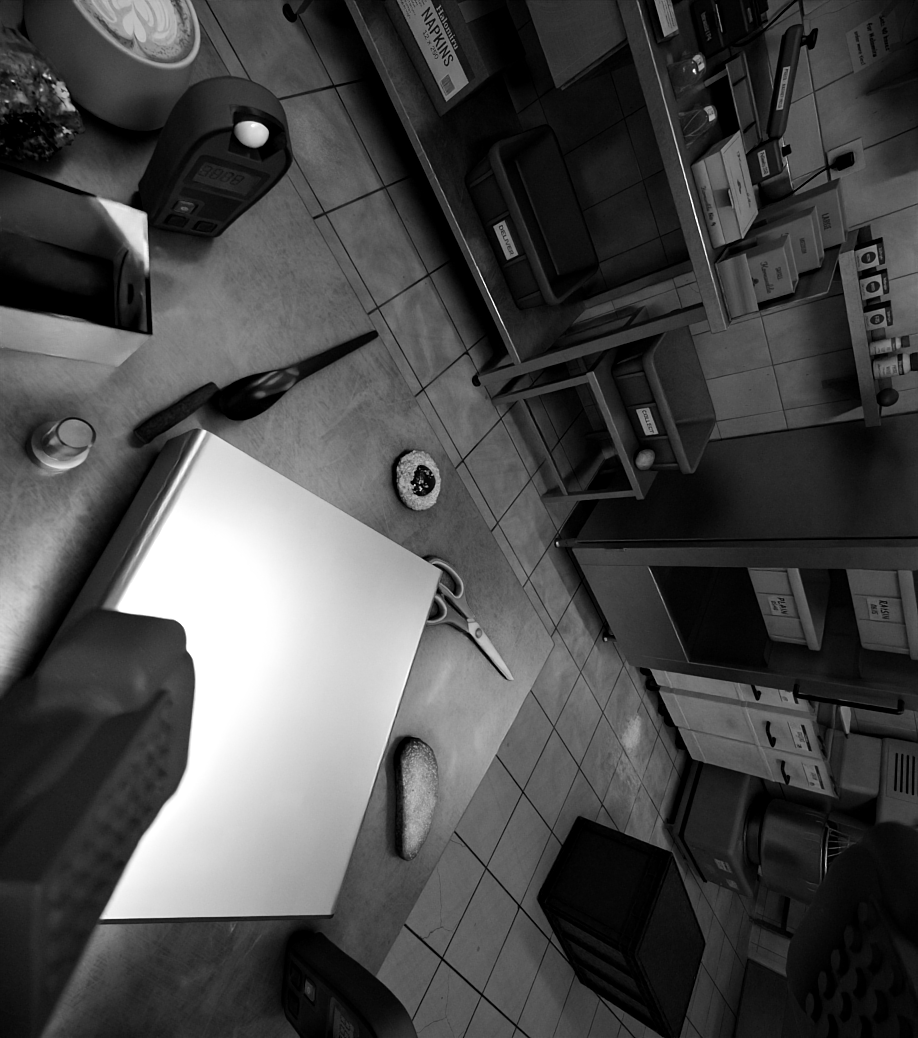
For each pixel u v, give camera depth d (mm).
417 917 1688
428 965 1710
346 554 411
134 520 333
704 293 1345
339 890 392
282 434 463
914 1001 55
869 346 1699
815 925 73
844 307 1779
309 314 488
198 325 417
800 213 1349
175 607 322
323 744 388
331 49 1622
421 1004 1682
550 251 1985
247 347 444
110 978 354
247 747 349
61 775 58
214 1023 399
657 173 1824
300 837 372
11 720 65
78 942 58
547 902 2099
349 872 488
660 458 1939
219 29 1373
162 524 319
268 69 1467
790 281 1276
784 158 1506
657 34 1118
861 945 66
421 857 550
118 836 65
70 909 55
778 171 1488
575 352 1691
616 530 2118
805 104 1526
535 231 1928
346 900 485
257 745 353
